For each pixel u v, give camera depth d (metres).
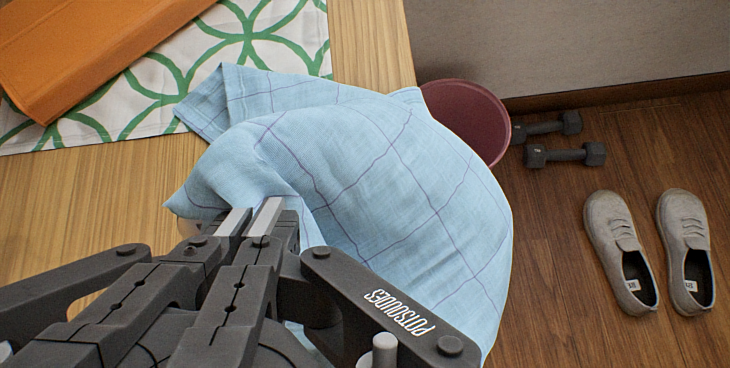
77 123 0.310
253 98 0.288
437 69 0.946
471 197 0.245
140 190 0.287
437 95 0.937
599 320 0.941
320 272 0.118
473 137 1.026
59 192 0.291
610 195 0.993
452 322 0.234
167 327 0.098
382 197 0.210
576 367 0.911
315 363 0.090
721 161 1.047
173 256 0.126
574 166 1.073
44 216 0.286
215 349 0.079
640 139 1.084
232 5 0.338
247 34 0.326
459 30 0.845
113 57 0.305
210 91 0.308
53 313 0.111
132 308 0.095
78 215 0.284
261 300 0.097
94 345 0.080
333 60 0.312
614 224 0.956
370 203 0.207
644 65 0.998
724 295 0.938
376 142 0.205
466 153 0.261
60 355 0.078
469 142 1.052
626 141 1.085
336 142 0.187
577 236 1.010
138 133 0.302
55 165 0.299
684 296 0.897
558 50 0.924
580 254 0.995
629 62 0.983
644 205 1.023
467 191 0.245
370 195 0.206
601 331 0.932
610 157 1.074
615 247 0.935
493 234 0.251
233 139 0.164
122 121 0.307
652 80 1.051
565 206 1.038
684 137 1.077
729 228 0.988
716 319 0.922
